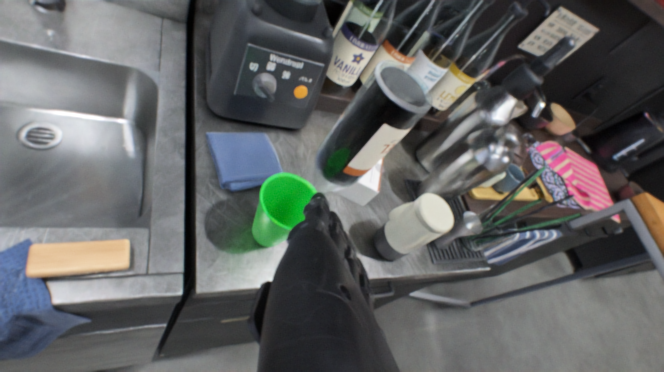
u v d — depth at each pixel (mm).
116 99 598
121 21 593
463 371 1568
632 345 2300
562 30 959
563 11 900
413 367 1461
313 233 142
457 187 629
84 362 735
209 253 459
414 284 797
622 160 1286
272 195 479
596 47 1067
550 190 1021
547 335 1958
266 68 513
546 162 1110
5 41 481
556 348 1937
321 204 186
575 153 1273
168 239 444
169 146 513
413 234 516
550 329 1996
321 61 532
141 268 413
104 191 557
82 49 529
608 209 928
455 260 669
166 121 533
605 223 1235
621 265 1255
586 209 1071
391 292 648
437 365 1520
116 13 597
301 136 653
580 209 1051
